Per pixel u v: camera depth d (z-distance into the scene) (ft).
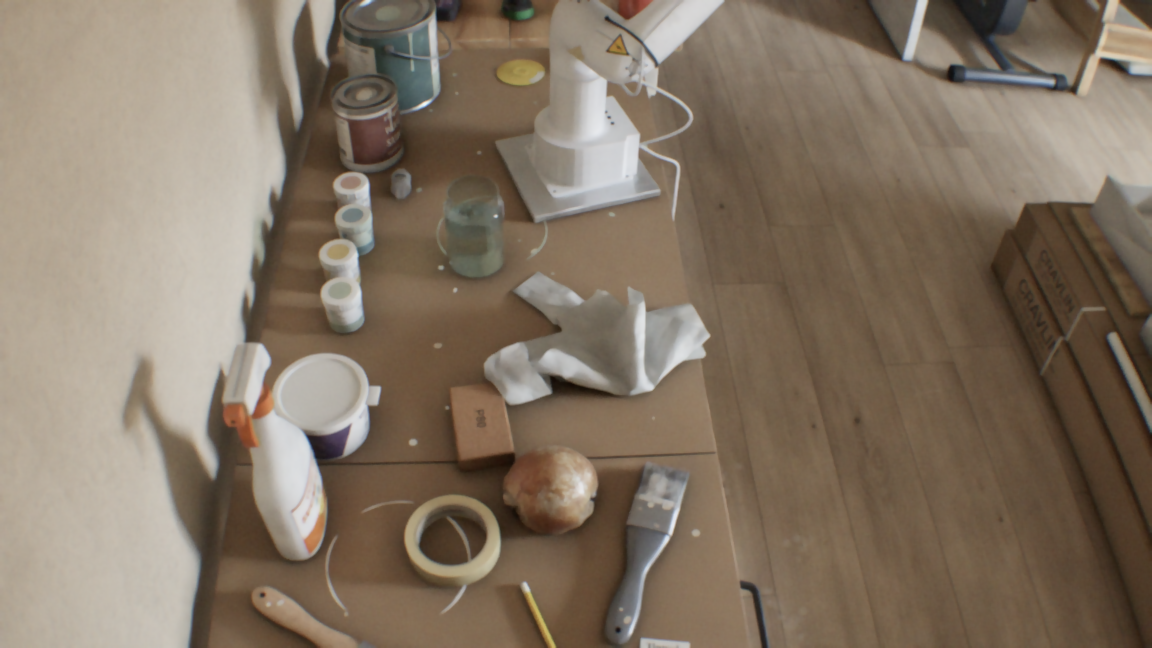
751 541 6.162
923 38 10.903
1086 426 6.541
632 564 3.198
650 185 4.595
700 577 3.227
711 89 9.761
